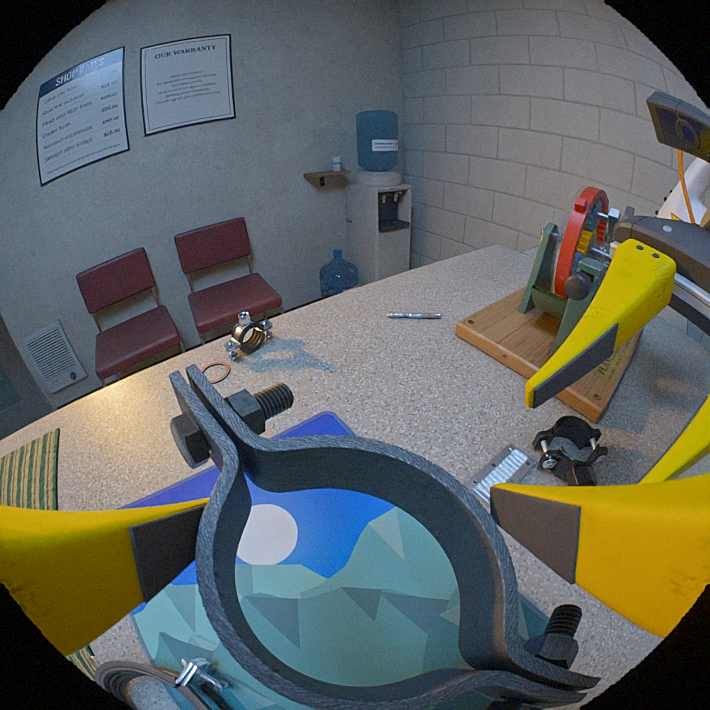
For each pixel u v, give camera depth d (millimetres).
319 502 238
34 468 229
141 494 236
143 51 861
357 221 2057
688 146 74
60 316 1276
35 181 869
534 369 332
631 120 827
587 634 118
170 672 105
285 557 199
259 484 113
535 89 1150
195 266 1616
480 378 354
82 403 330
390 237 2030
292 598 173
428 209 2193
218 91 1244
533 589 164
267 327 417
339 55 1468
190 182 1439
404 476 103
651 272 101
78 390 1501
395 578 185
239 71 1240
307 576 187
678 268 101
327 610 167
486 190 1738
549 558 54
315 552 203
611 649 94
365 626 157
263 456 98
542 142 1295
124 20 630
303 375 371
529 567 179
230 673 120
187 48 995
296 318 476
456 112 1619
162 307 1545
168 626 141
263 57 1257
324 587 181
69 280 1241
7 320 1035
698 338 936
